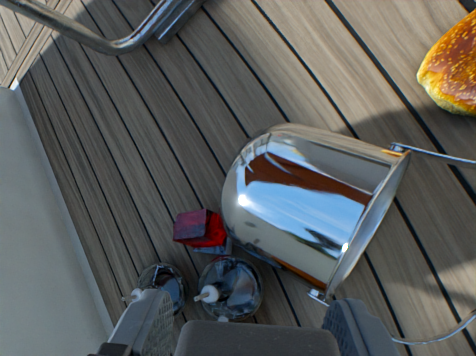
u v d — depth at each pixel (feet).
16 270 1.842
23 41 2.285
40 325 1.806
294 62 1.059
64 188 2.165
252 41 1.149
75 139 2.017
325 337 0.182
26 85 2.326
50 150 2.217
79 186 2.055
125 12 1.564
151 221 1.697
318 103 1.035
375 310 1.022
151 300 0.427
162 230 1.656
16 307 1.751
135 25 1.537
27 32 2.232
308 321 1.207
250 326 0.205
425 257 0.888
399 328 0.971
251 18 1.129
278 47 1.085
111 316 2.018
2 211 1.938
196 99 1.389
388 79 0.874
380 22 0.863
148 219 1.709
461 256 0.820
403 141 0.875
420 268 0.901
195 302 1.580
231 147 1.320
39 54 2.166
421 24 0.809
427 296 0.896
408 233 0.912
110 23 1.653
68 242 2.200
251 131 1.243
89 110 1.893
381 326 0.298
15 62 2.400
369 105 0.921
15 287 1.795
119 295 1.943
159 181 1.619
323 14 0.957
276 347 0.184
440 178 0.827
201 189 1.461
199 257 1.527
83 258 2.157
